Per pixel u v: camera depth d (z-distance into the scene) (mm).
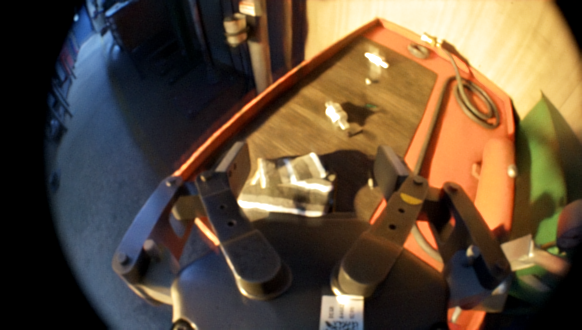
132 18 1038
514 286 298
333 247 58
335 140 379
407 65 538
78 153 997
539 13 240
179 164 1111
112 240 751
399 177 96
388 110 431
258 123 386
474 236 56
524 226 293
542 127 352
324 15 817
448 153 389
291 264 52
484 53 516
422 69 539
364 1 665
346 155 365
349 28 805
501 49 454
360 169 352
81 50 2587
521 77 454
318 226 66
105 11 1002
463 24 498
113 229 793
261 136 371
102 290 514
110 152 1075
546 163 294
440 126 427
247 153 126
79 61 2116
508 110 493
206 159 340
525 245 135
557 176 234
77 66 1981
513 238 312
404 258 53
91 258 605
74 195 789
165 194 71
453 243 67
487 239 53
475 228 59
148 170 1058
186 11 1360
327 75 474
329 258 55
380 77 490
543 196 266
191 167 314
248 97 1432
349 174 346
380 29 658
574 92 269
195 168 325
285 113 403
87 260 576
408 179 91
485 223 61
